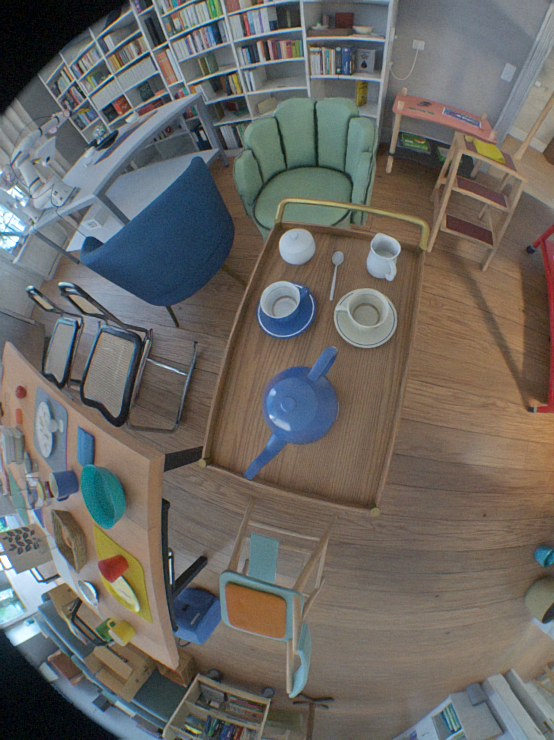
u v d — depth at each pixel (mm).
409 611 993
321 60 648
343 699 766
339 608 1003
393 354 534
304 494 468
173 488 1110
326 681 836
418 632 952
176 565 1016
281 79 923
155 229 573
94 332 1263
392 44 551
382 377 526
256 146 677
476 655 854
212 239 862
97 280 1343
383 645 933
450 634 933
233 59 664
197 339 1250
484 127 916
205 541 1062
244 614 499
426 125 1274
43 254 1123
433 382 1220
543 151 1724
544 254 1160
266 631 490
